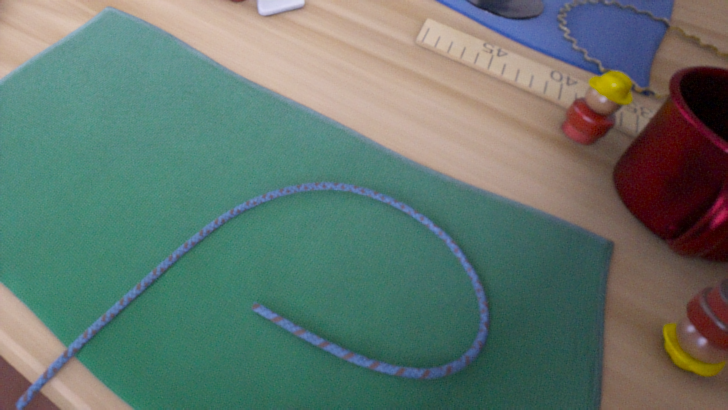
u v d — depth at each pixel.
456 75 0.478
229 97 0.438
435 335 0.318
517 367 0.309
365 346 0.311
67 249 0.338
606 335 0.327
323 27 0.511
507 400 0.296
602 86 0.411
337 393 0.293
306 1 0.538
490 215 0.378
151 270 0.333
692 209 0.355
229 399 0.287
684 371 0.315
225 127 0.417
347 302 0.328
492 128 0.437
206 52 0.476
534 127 0.441
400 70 0.478
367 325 0.320
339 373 0.300
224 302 0.323
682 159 0.354
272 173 0.390
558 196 0.395
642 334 0.329
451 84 0.470
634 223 0.384
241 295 0.327
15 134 0.398
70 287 0.322
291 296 0.328
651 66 0.506
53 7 0.503
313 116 0.430
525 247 0.363
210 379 0.293
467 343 0.317
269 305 0.324
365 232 0.362
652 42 0.530
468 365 0.308
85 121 0.411
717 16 0.572
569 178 0.408
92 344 0.301
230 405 0.285
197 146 0.402
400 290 0.336
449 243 0.357
